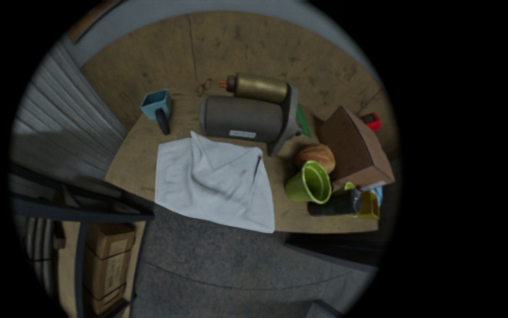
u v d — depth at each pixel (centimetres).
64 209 21.4
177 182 25.3
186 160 26.6
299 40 14.1
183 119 33.7
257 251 86.1
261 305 59.1
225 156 27.2
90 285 31.6
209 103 20.2
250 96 18.7
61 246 20.6
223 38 23.6
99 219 40.0
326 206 14.7
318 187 17.1
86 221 31.9
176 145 29.1
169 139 30.6
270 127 19.7
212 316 58.4
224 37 23.2
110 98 59.9
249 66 32.3
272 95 16.7
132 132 33.6
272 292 64.4
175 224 101.3
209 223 100.5
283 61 24.6
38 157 22.4
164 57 33.9
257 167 25.6
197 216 22.7
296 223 19.8
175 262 86.2
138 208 108.5
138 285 73.1
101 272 37.9
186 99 38.7
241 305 62.4
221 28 19.9
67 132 41.2
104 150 82.3
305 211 20.5
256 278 74.4
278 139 21.0
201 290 73.3
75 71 27.1
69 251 22.2
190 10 14.1
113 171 27.9
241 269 80.3
